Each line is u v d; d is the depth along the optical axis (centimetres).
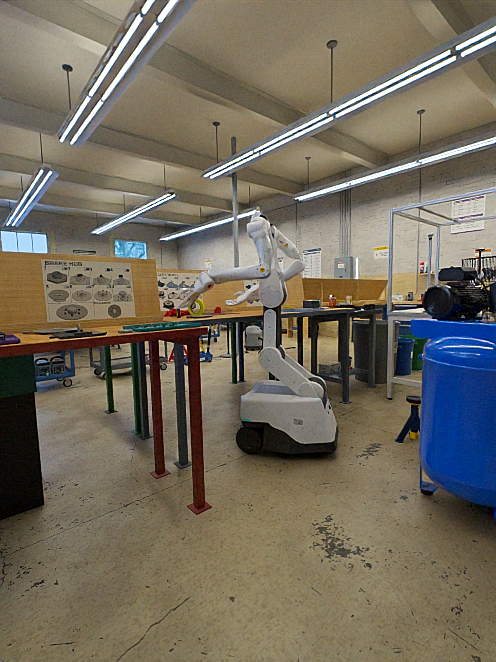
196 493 165.0
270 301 222.4
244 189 859.2
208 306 280.3
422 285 642.4
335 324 799.2
